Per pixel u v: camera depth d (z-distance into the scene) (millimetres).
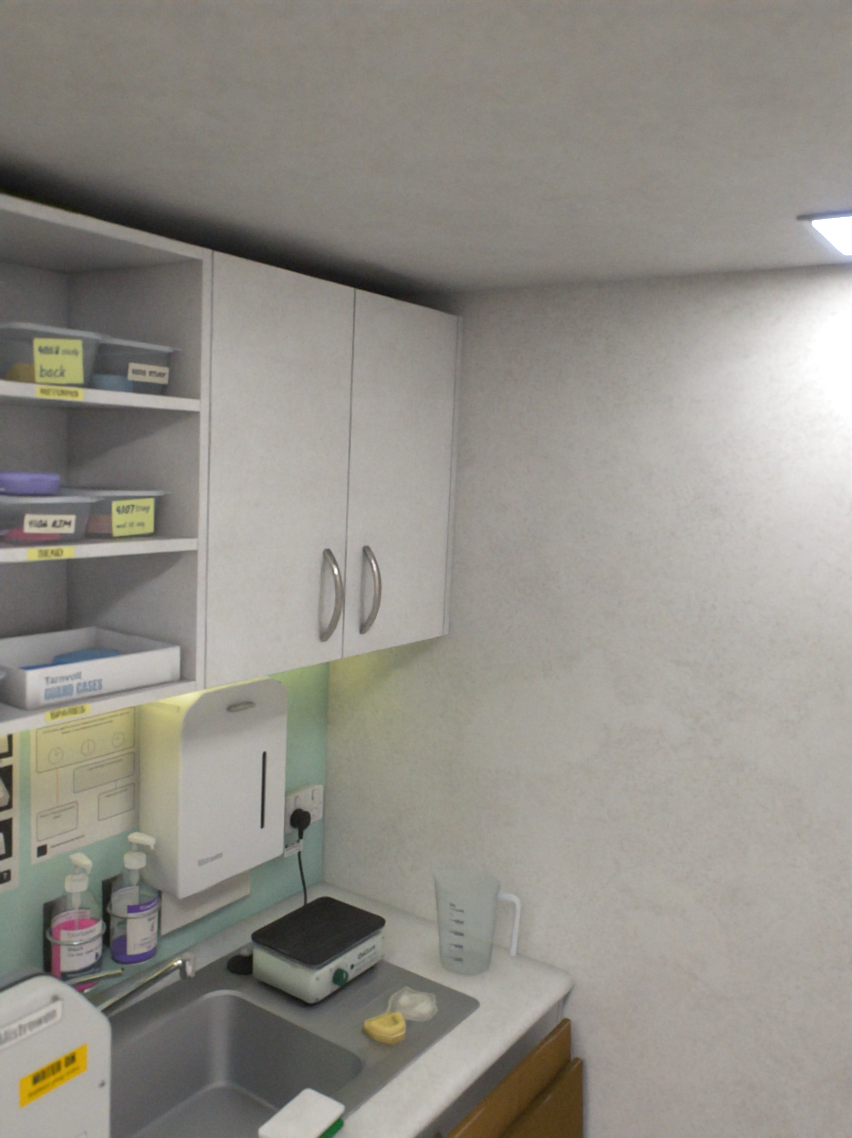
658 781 1683
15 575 1455
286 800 1979
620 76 790
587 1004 1793
